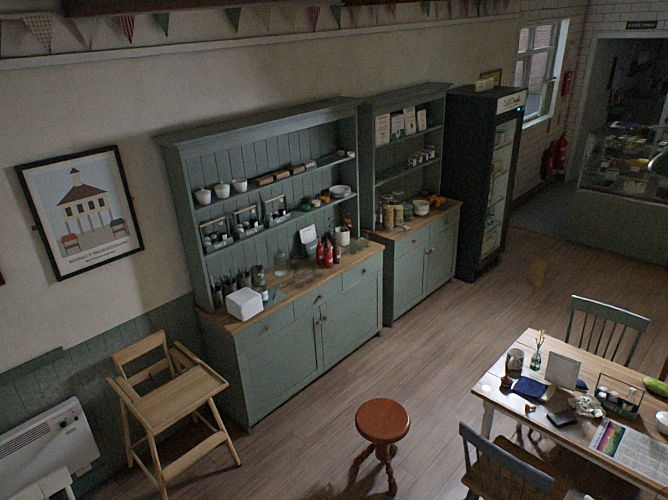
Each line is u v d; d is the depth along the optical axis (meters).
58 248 2.307
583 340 3.873
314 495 2.747
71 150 2.231
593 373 2.492
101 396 2.729
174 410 2.363
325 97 3.314
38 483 1.915
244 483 2.840
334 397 3.434
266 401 3.170
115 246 2.512
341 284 3.385
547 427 2.191
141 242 2.603
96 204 2.376
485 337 3.968
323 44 3.159
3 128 2.015
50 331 2.409
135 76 2.343
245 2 1.201
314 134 3.318
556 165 6.896
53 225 2.260
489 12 4.547
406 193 4.394
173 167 2.526
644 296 4.397
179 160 2.446
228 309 2.887
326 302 3.319
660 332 3.919
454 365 3.678
